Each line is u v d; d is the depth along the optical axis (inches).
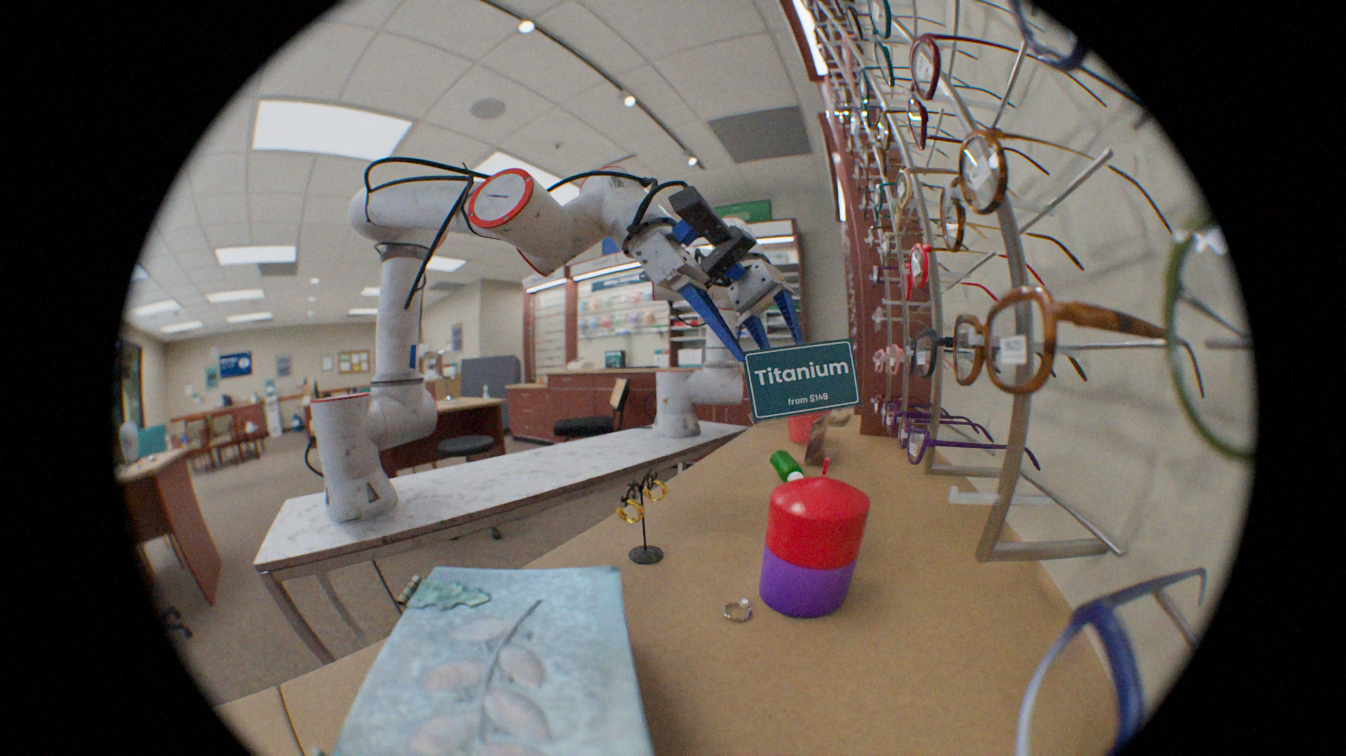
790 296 15.96
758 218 97.29
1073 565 4.46
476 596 4.76
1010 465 4.89
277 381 134.34
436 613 4.02
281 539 7.89
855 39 12.08
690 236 13.31
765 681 5.26
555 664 3.53
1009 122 4.08
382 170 43.49
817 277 93.98
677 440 36.36
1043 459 7.90
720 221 12.82
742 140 61.59
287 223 37.21
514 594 5.11
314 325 163.07
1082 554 3.63
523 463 27.13
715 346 37.51
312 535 9.66
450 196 9.50
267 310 88.49
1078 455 5.61
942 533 10.52
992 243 10.61
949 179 13.02
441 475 22.56
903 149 9.10
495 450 79.09
